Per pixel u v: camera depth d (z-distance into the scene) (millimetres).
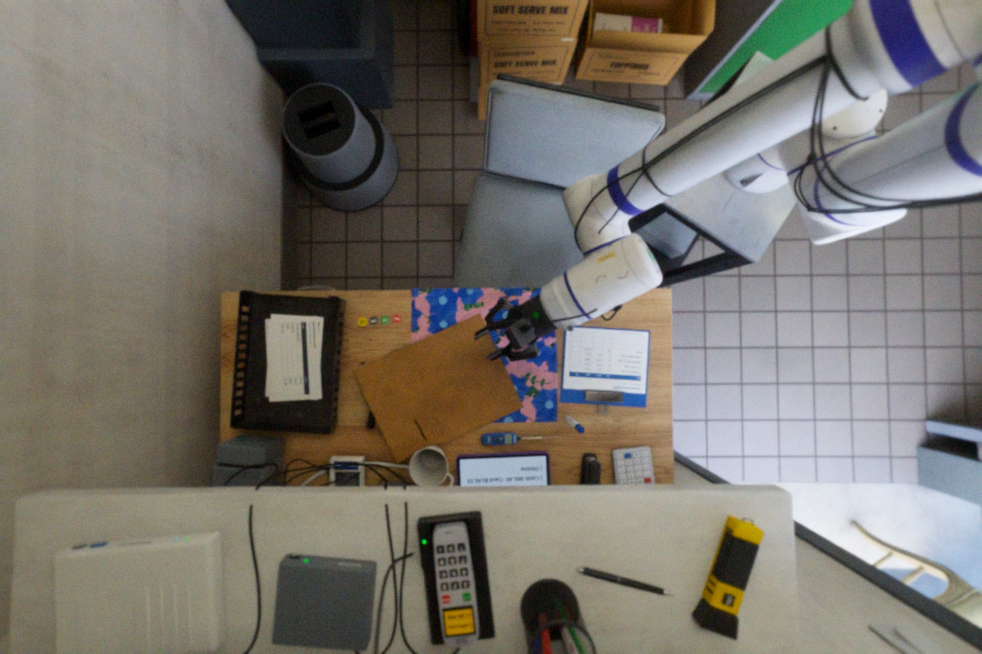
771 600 628
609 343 1170
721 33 1650
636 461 1152
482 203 1463
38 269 796
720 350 1914
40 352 798
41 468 801
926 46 462
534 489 644
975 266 1922
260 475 1040
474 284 1457
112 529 629
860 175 745
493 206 1458
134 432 1010
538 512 630
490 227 1460
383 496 630
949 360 1914
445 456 1168
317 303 1172
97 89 922
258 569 628
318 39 1526
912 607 801
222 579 617
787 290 1919
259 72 1605
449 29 1942
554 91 1032
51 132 824
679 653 626
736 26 1557
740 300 1920
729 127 620
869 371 1913
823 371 1912
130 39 1012
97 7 929
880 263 1922
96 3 927
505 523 629
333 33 1496
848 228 924
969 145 504
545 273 1452
